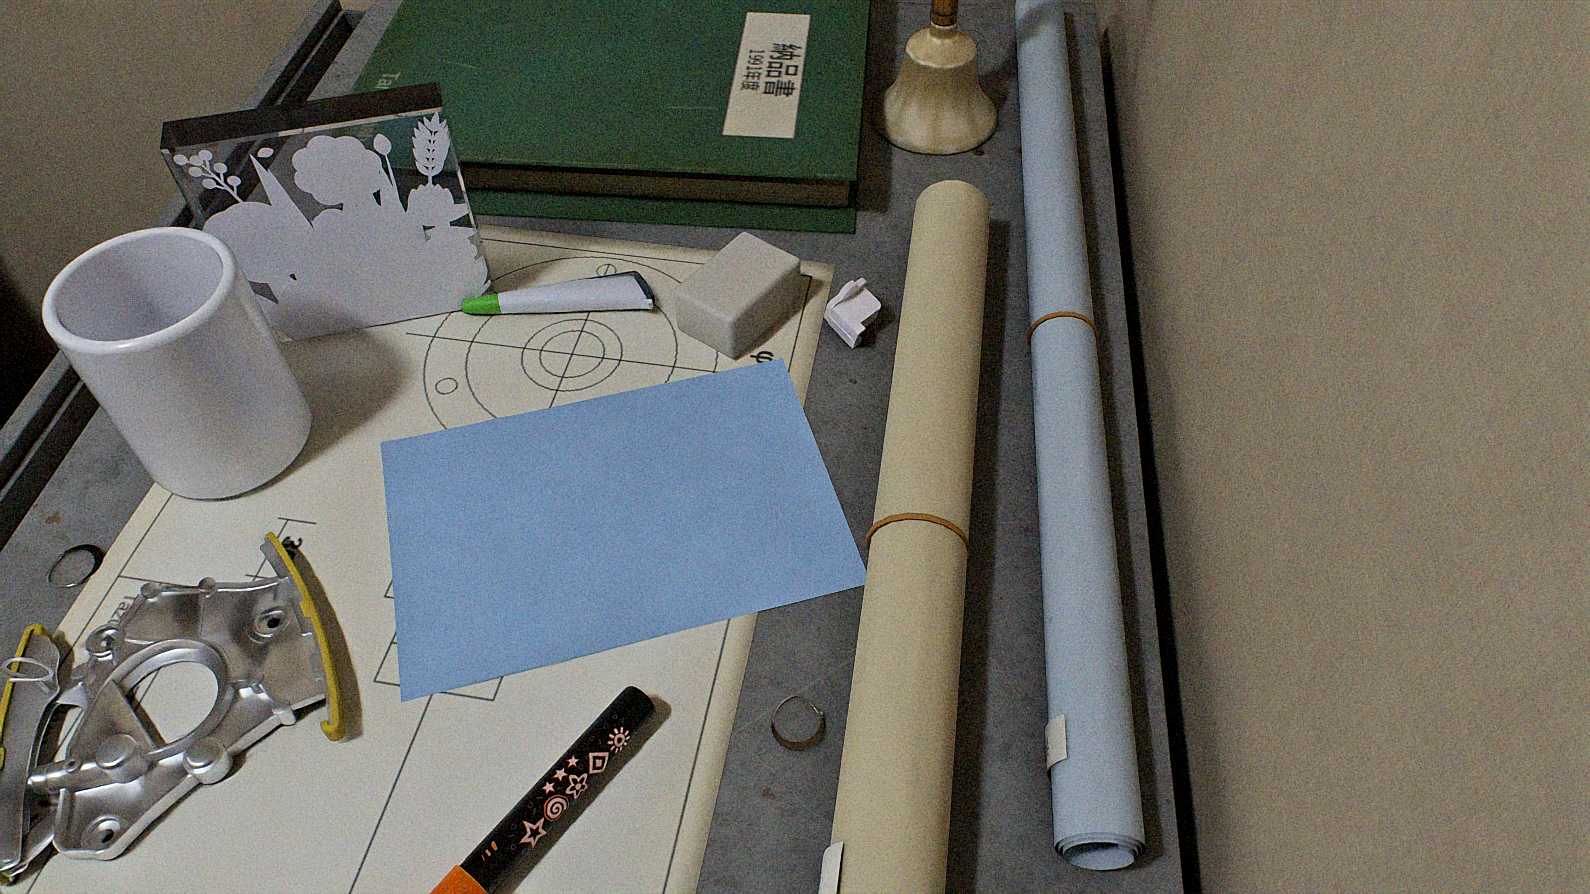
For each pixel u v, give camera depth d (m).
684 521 0.542
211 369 0.495
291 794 0.457
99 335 0.520
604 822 0.450
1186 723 0.503
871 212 0.691
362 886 0.434
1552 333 0.251
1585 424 0.236
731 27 0.748
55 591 0.518
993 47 0.808
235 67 1.047
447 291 0.622
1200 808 0.473
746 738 0.473
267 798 0.456
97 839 0.439
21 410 0.615
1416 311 0.317
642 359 0.611
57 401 0.629
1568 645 0.236
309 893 0.432
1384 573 0.323
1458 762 0.274
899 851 0.400
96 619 0.509
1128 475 0.561
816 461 0.566
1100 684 0.451
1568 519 0.239
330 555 0.530
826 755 0.468
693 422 0.582
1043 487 0.527
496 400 0.593
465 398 0.594
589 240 0.674
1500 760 0.257
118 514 0.546
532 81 0.708
